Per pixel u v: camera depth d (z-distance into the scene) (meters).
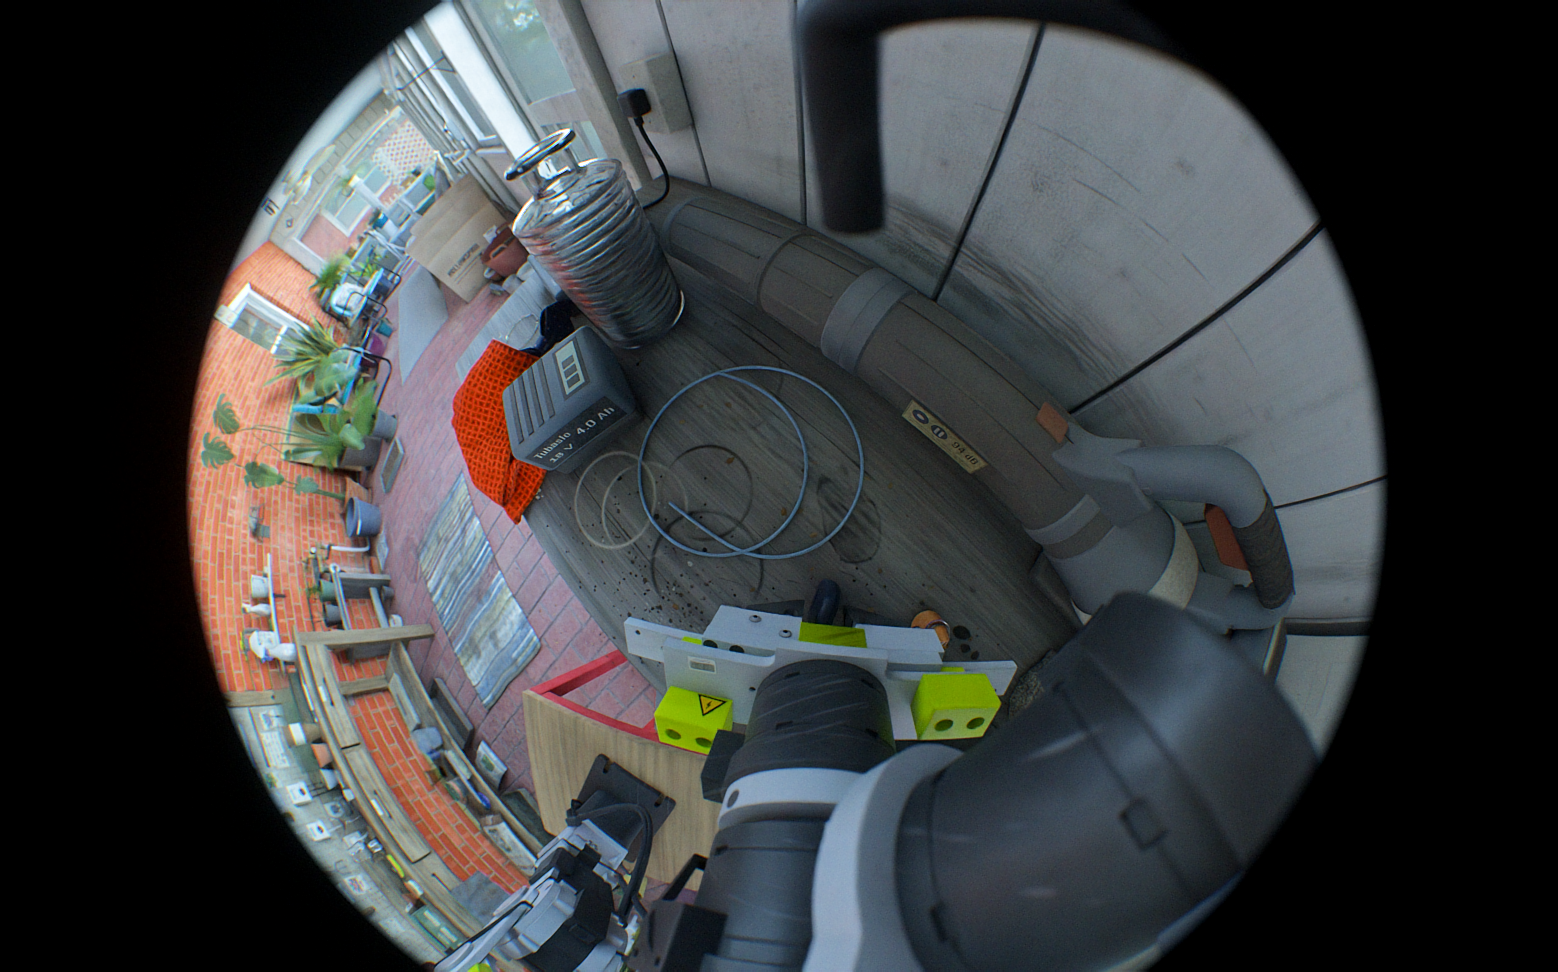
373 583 1.010
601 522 0.283
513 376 0.269
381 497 1.256
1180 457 0.092
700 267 0.247
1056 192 0.120
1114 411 0.215
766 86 0.166
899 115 0.143
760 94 0.178
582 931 0.053
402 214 1.470
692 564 0.272
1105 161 0.073
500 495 0.269
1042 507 0.177
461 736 0.961
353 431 0.918
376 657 0.842
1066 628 0.239
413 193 1.462
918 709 0.114
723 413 0.293
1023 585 0.251
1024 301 0.220
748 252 0.207
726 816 0.068
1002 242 0.190
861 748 0.079
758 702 0.114
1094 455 0.148
